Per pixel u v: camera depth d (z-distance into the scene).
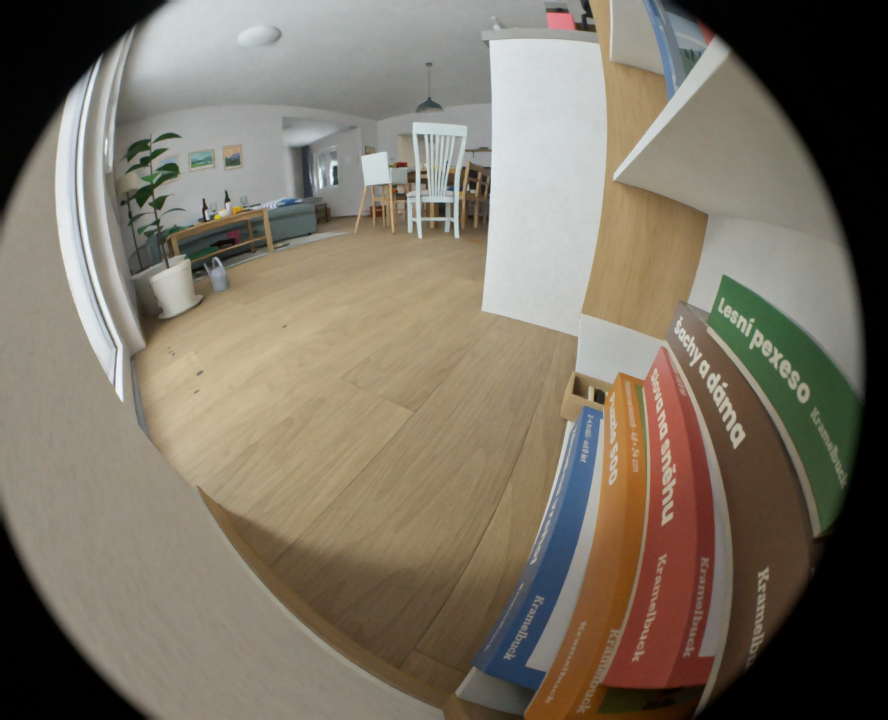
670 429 0.118
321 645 0.130
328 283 1.106
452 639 0.175
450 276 1.141
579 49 0.231
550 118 0.409
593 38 0.181
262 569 0.204
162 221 2.175
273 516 0.288
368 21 1.003
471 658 0.154
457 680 0.133
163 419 0.412
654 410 0.154
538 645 0.088
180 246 1.709
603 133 0.363
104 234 0.398
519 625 0.102
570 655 0.066
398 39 1.409
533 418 0.438
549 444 0.388
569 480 0.187
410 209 2.400
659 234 0.396
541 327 0.729
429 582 0.232
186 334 0.767
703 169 0.119
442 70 2.222
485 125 3.709
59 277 0.057
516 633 0.098
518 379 0.530
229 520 0.269
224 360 0.606
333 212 6.797
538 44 0.272
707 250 0.314
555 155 0.464
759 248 0.138
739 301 0.068
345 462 0.371
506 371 0.553
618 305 0.542
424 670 0.145
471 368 0.564
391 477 0.352
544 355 0.605
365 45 1.476
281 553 0.247
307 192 6.662
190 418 0.424
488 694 0.084
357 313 0.813
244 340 0.695
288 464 0.361
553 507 0.192
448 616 0.198
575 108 0.359
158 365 0.594
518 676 0.072
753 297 0.055
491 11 0.791
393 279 1.110
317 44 1.267
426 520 0.298
